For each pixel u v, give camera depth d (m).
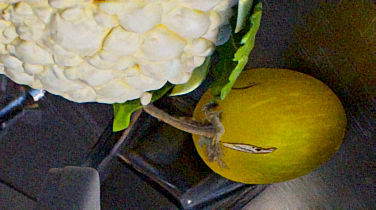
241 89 0.414
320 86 0.426
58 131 0.650
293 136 0.409
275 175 0.423
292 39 0.438
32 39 0.360
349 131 0.462
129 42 0.349
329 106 0.421
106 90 0.387
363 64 0.422
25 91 0.625
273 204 0.554
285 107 0.408
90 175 0.207
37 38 0.360
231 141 0.414
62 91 0.393
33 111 0.636
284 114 0.407
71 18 0.343
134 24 0.337
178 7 0.341
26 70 0.384
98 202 0.212
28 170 0.729
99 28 0.346
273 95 0.410
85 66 0.372
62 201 0.197
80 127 0.626
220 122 0.417
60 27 0.345
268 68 0.432
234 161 0.418
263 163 0.414
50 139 0.666
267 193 0.549
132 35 0.350
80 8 0.339
